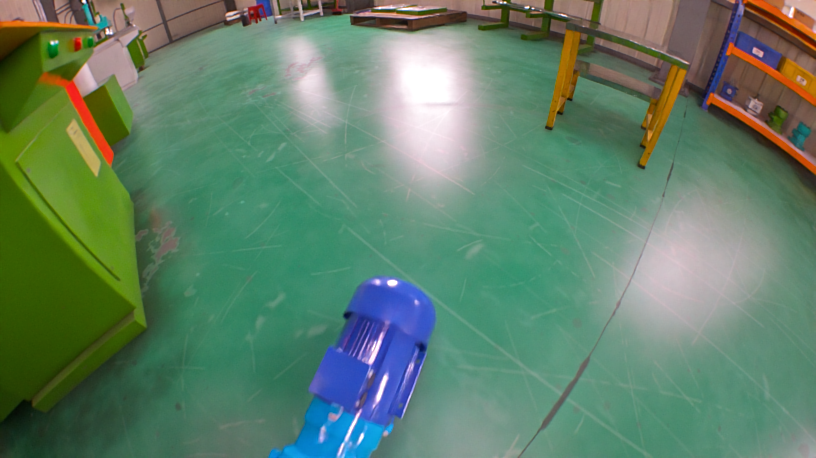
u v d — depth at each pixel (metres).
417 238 0.851
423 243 0.837
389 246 0.835
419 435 0.511
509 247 0.816
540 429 0.499
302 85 1.784
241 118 1.517
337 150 1.182
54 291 0.406
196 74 2.637
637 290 0.692
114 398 0.498
